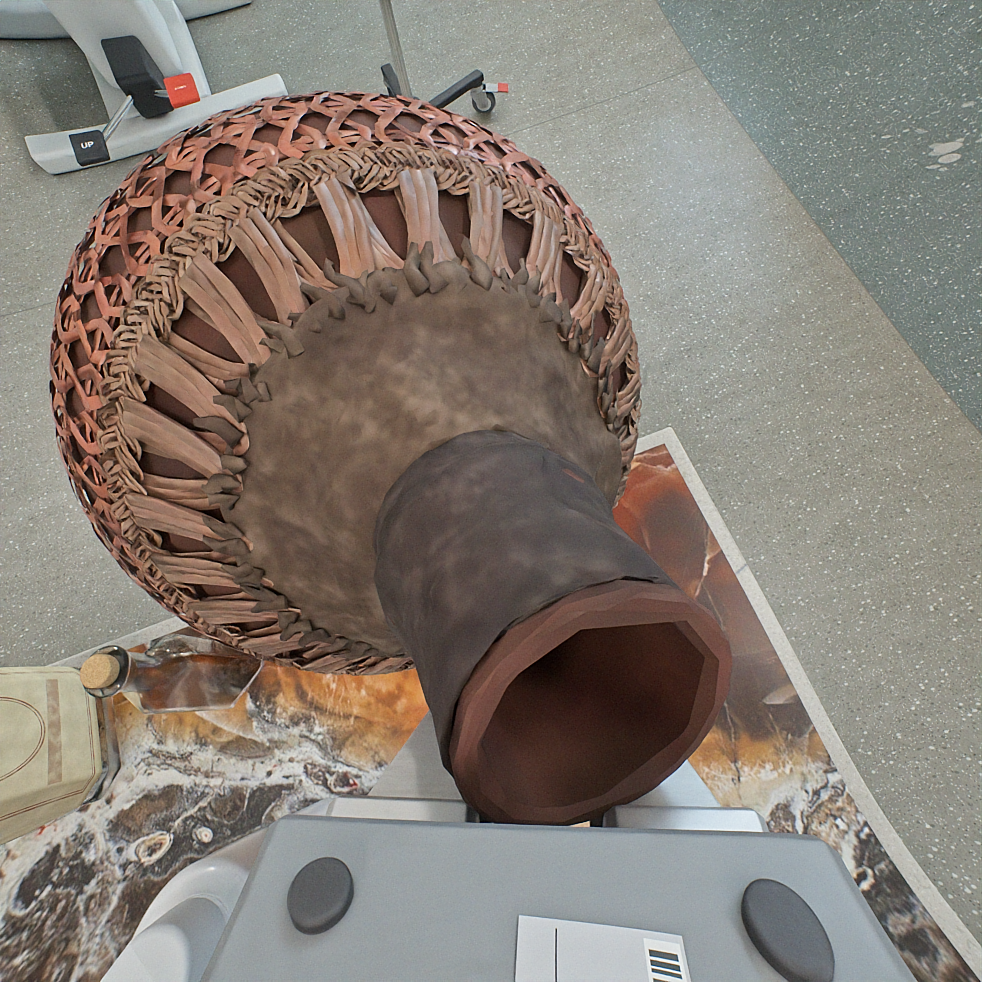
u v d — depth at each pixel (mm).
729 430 1263
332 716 380
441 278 120
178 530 130
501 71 1717
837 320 1325
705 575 385
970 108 1470
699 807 83
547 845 57
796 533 1174
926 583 1116
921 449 1205
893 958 50
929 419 1225
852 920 51
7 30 1888
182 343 121
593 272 151
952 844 986
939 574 1119
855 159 1471
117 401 127
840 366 1286
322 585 130
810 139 1509
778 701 356
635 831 59
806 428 1246
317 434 117
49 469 1412
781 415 1262
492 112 1662
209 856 234
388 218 127
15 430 1461
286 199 125
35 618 1284
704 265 1412
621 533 87
